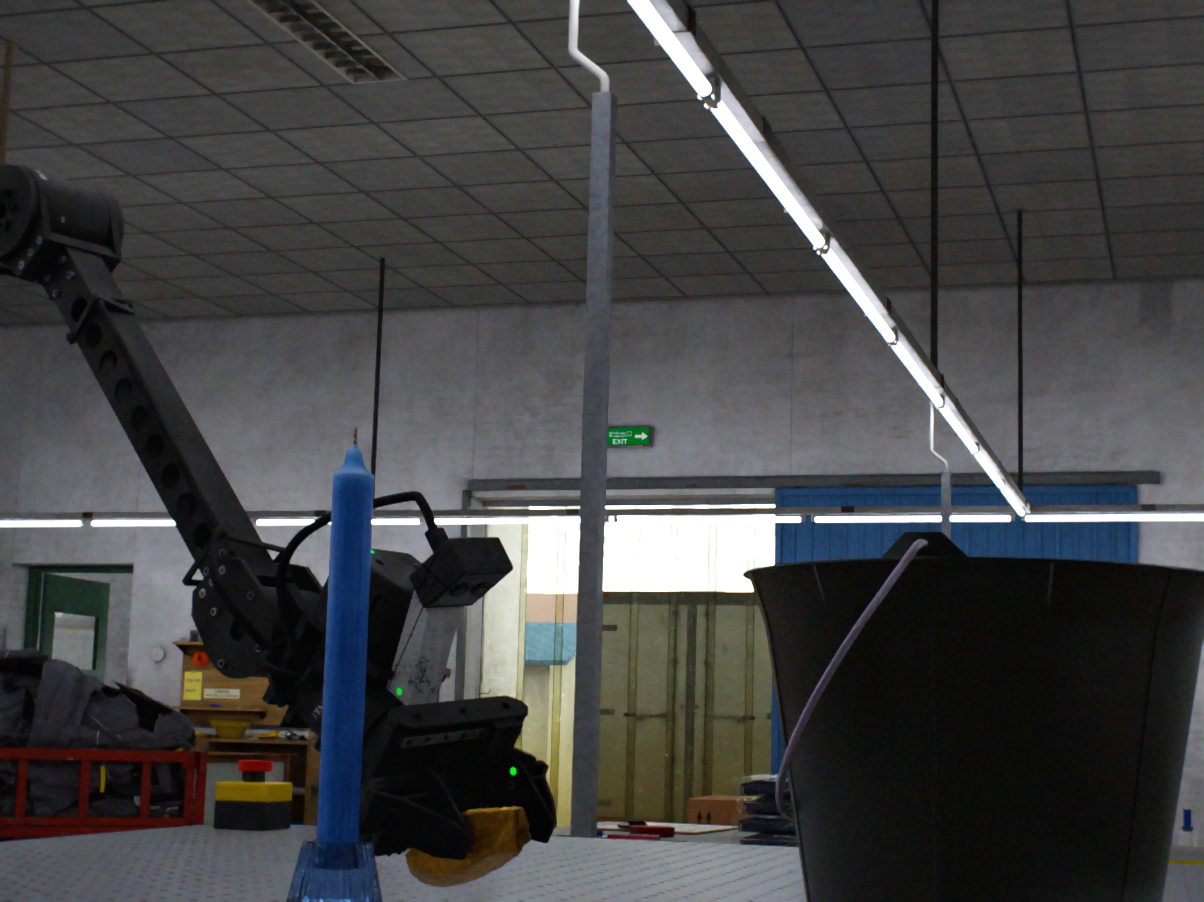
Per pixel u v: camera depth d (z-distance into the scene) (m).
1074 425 12.941
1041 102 9.409
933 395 7.335
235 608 1.156
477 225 12.025
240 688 14.440
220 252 12.910
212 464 1.277
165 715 7.223
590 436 3.162
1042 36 8.527
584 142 10.258
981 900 1.163
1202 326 12.788
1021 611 1.157
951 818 1.167
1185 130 9.777
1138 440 12.803
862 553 13.179
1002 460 13.049
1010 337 13.155
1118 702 1.172
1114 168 10.457
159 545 14.866
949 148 10.185
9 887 1.411
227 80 9.421
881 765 1.188
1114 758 1.173
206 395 14.936
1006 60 8.841
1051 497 12.866
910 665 1.175
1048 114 9.587
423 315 14.487
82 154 10.737
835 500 13.297
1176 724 1.212
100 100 9.783
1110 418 12.878
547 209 11.608
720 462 13.633
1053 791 1.161
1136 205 11.165
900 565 1.155
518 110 9.756
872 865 1.195
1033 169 10.517
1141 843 1.191
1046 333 13.086
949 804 1.167
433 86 9.425
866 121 9.776
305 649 1.163
